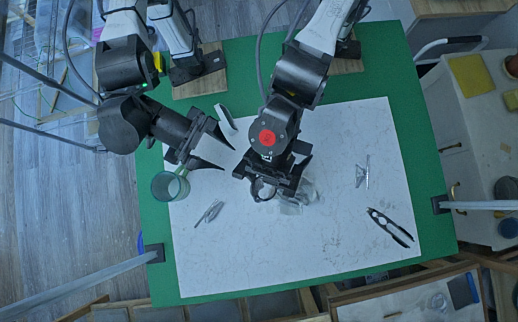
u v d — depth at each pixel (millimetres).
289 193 433
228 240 783
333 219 793
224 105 843
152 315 1389
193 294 760
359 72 862
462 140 957
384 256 777
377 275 1334
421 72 1252
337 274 771
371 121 837
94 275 476
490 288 1007
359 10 466
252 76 858
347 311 881
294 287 765
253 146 359
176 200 728
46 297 352
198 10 1908
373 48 876
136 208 1697
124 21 351
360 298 889
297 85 368
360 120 837
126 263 596
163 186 766
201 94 839
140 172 812
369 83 857
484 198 874
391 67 866
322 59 362
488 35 1101
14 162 1738
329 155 820
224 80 841
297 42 366
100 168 1734
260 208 797
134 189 1715
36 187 1712
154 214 794
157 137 408
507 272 809
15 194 1703
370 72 862
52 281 1620
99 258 1648
